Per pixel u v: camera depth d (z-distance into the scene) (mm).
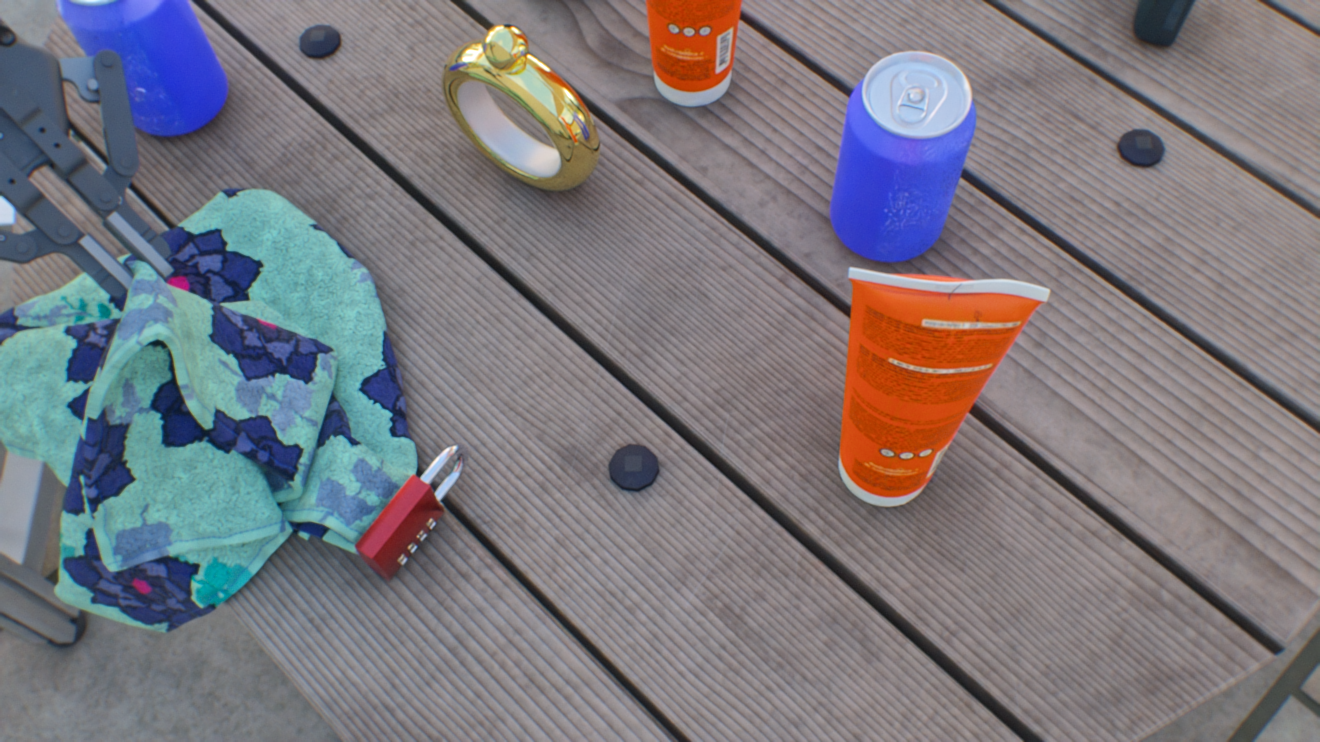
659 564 660
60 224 579
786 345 717
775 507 677
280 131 797
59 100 581
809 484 678
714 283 737
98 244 587
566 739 621
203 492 640
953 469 679
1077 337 713
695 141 784
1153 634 635
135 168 593
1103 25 815
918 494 673
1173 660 629
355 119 800
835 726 620
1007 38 813
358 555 668
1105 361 706
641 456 681
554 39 825
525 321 729
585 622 647
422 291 740
